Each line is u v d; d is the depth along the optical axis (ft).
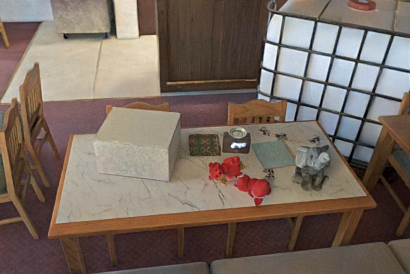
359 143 9.277
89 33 17.178
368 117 8.935
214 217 5.389
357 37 8.186
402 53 7.885
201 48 12.362
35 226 8.180
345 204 5.692
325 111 9.201
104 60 14.961
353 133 9.319
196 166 6.258
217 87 13.266
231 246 7.543
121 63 14.799
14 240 7.861
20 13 17.883
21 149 7.741
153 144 5.608
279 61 9.118
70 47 15.854
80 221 5.235
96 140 5.618
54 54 15.243
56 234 5.040
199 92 13.177
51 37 16.650
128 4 15.945
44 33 16.995
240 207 5.564
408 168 7.957
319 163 5.374
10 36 16.592
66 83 13.346
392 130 7.357
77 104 12.256
